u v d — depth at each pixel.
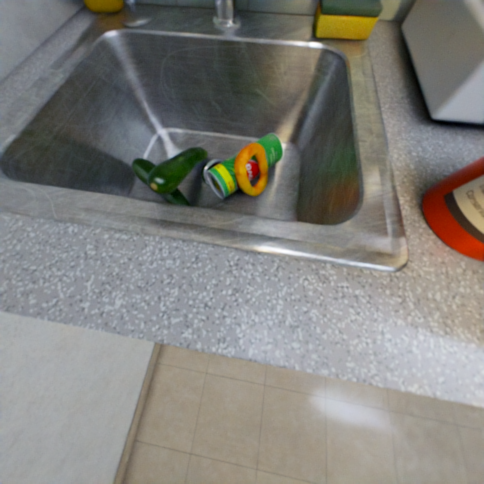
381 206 0.163
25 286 0.140
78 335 0.421
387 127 0.204
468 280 0.140
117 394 0.609
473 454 0.749
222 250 0.150
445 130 0.202
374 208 0.162
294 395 0.825
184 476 0.729
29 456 0.353
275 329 0.128
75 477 0.479
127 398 0.675
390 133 0.201
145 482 0.723
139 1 0.324
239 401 0.818
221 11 0.270
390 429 0.780
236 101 0.361
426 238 0.154
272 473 0.731
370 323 0.129
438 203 0.149
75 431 0.456
